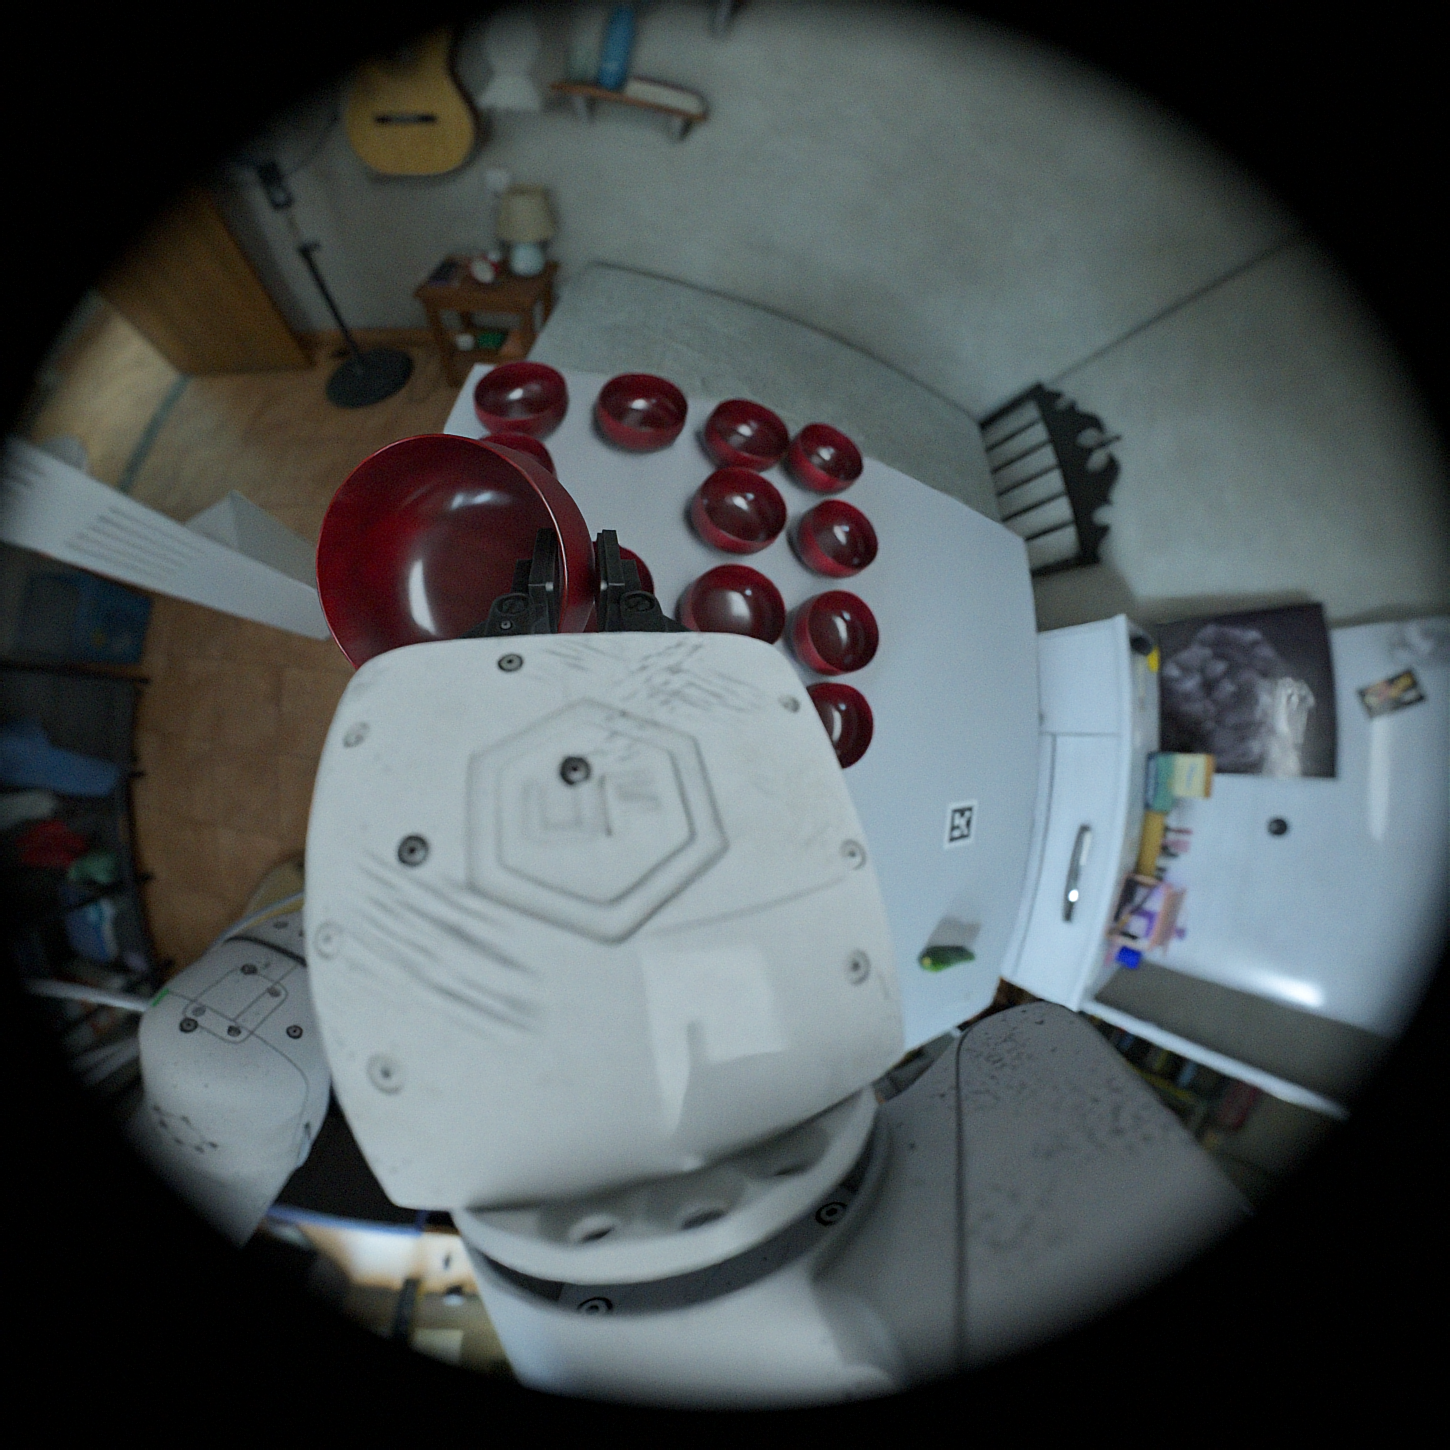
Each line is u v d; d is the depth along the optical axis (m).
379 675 0.055
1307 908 0.289
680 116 0.291
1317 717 0.355
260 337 0.556
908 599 0.588
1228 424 0.486
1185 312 0.453
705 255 0.791
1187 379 0.552
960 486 1.225
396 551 0.140
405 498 0.127
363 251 0.506
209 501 0.677
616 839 0.051
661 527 0.452
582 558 0.129
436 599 0.162
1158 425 0.699
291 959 0.106
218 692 0.722
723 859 0.053
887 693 0.557
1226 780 0.568
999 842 0.653
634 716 0.066
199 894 0.601
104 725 0.401
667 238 0.722
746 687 0.077
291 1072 0.060
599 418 0.379
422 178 0.348
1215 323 0.385
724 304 0.925
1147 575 0.840
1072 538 1.096
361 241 0.468
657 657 0.075
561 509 0.116
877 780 0.541
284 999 0.084
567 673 0.067
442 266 0.612
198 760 0.669
